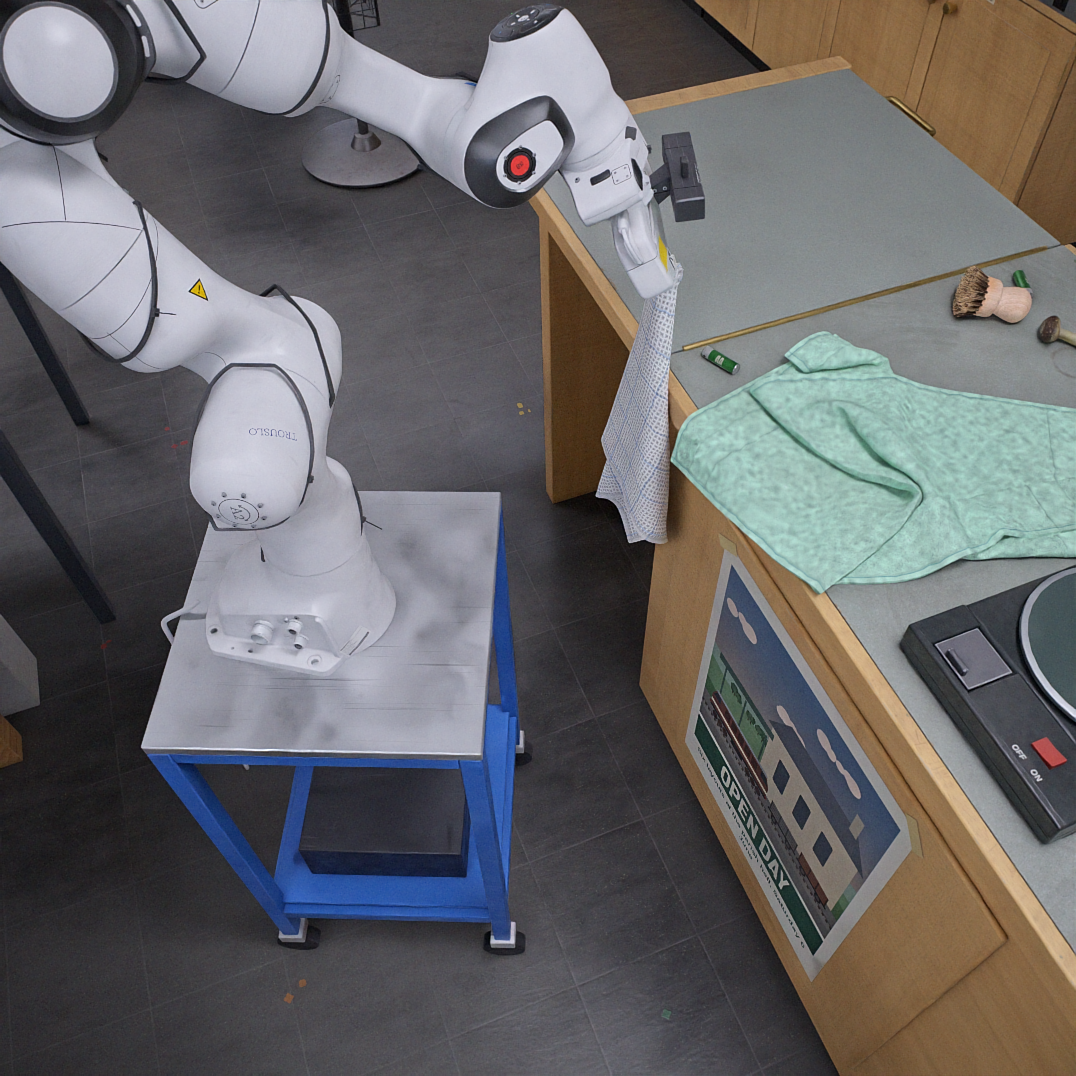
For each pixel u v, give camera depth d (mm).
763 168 1490
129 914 1719
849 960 1270
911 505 1024
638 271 987
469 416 2472
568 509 2277
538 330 2672
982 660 903
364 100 921
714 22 3734
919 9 2647
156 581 2170
